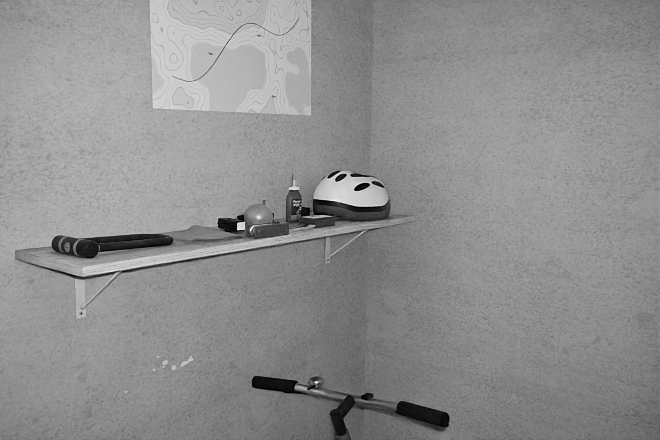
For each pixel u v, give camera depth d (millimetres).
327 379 2035
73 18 1254
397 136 2043
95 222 1331
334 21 1903
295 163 1819
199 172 1542
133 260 1131
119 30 1336
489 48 1825
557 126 1724
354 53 1996
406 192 2040
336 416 1490
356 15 1987
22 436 1246
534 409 1832
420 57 1967
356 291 2121
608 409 1702
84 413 1350
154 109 1423
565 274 1744
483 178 1871
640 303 1630
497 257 1864
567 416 1773
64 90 1252
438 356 2017
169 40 1437
